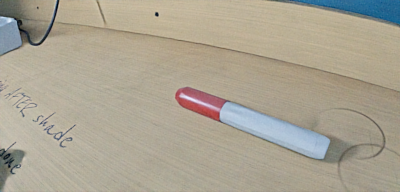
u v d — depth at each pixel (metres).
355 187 0.152
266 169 0.174
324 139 0.169
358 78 0.267
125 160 0.186
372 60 0.249
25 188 0.159
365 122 0.207
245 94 0.253
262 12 0.295
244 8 0.305
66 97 0.263
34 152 0.192
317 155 0.169
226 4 0.315
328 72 0.286
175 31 0.378
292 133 0.178
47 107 0.248
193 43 0.369
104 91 0.269
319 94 0.248
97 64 0.328
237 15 0.315
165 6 0.365
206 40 0.357
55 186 0.163
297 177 0.165
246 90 0.259
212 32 0.346
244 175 0.171
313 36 0.276
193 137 0.205
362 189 0.150
